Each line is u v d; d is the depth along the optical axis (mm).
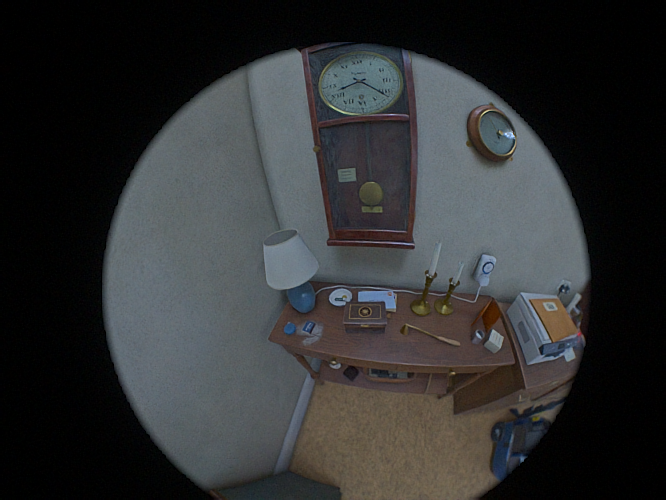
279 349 759
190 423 233
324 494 444
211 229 355
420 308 629
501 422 573
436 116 267
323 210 599
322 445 814
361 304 608
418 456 671
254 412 531
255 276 577
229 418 391
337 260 759
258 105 298
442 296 683
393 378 869
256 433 512
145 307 180
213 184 316
